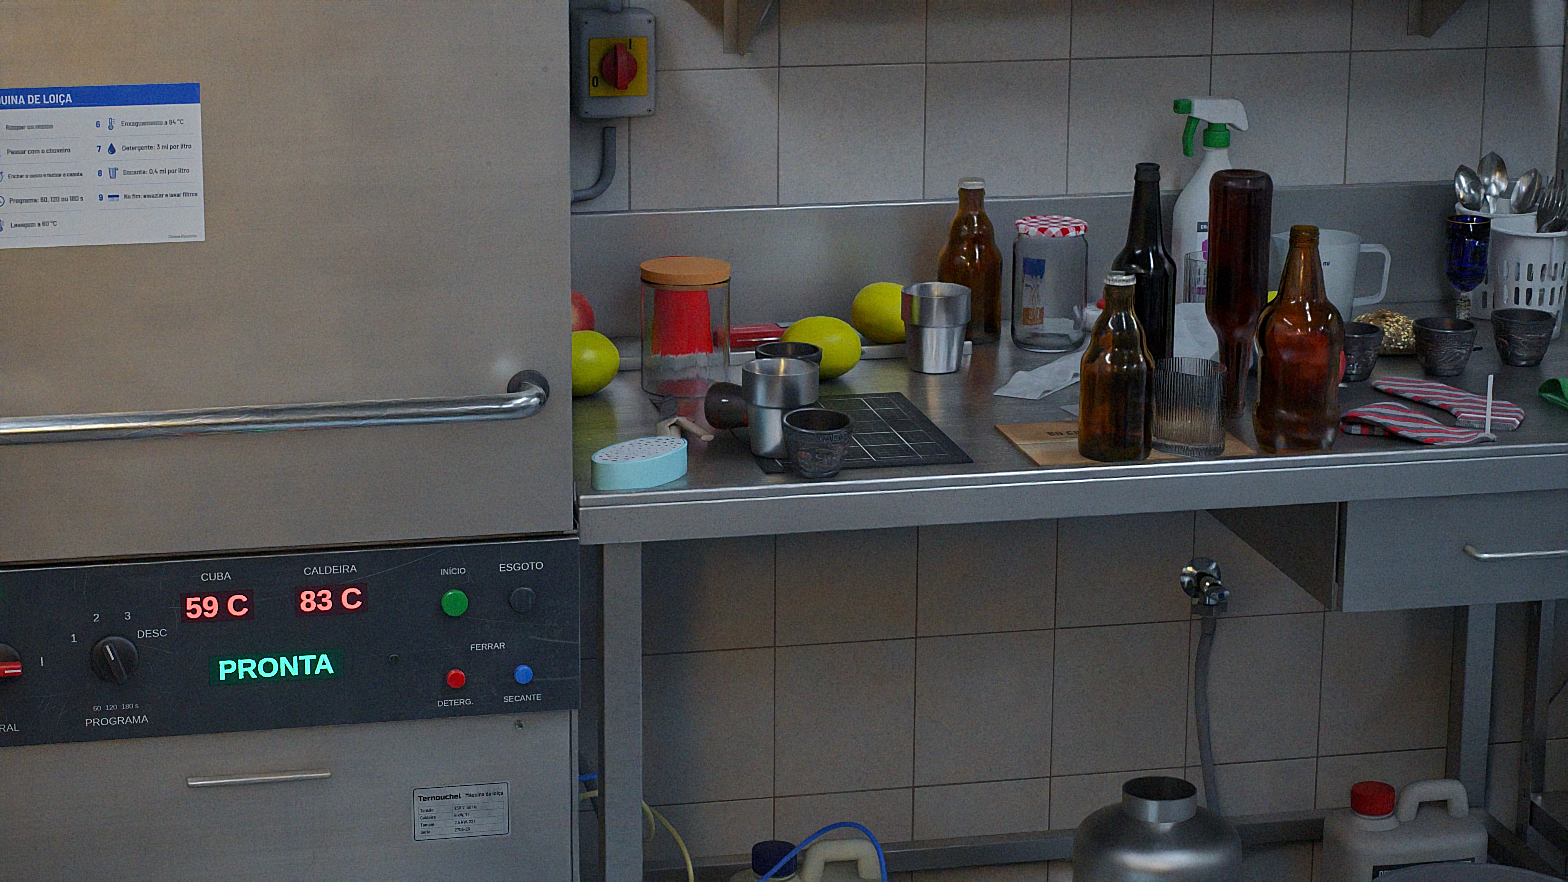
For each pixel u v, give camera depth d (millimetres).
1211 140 4322
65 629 3459
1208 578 4522
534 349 3492
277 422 3378
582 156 4252
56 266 3369
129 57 3336
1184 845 4008
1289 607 4605
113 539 3446
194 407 3431
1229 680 4612
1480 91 4487
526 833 3631
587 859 4476
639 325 4296
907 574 4476
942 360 4119
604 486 3630
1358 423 3882
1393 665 4659
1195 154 4424
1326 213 4457
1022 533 4497
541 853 3640
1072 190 4399
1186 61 4391
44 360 3388
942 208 4344
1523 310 4219
